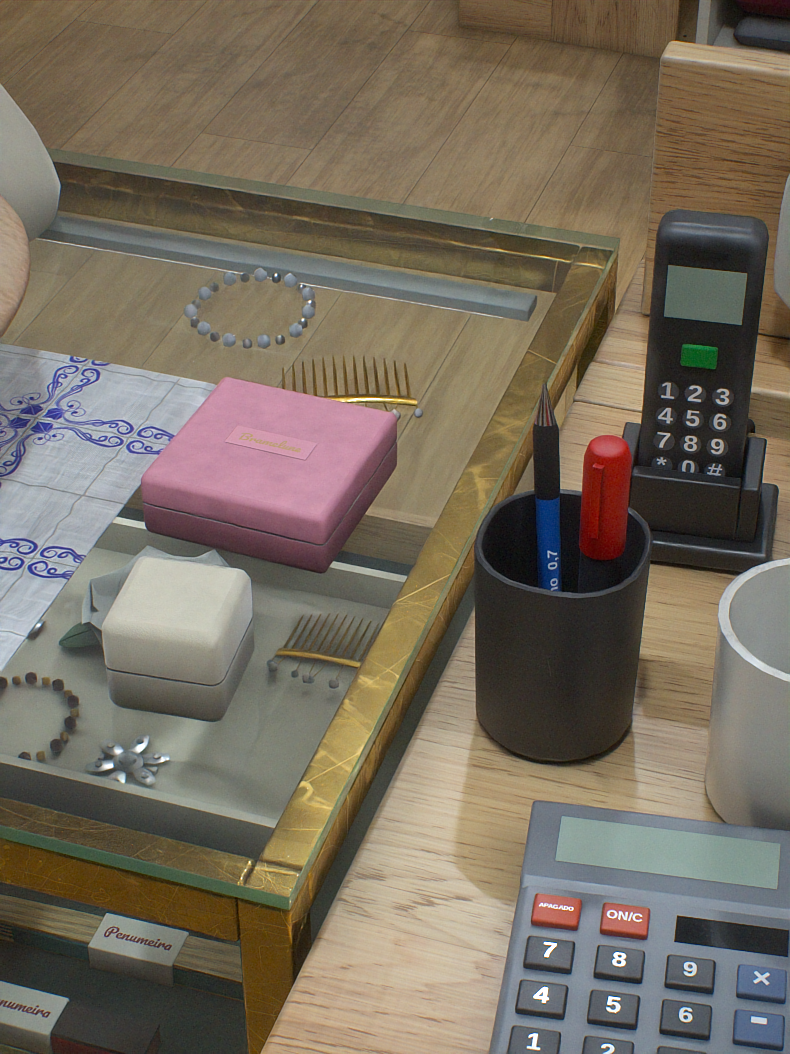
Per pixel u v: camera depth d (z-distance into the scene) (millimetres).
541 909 796
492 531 867
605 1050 743
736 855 812
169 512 946
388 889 826
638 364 1127
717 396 946
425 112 3417
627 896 805
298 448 957
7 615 912
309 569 935
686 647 942
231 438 963
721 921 794
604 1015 756
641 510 981
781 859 810
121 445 1014
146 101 3452
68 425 1028
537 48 3611
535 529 886
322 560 929
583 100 3450
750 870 808
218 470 944
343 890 826
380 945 803
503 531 876
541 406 853
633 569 874
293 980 812
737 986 767
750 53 1074
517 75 3526
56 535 958
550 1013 757
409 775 877
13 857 822
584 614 827
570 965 774
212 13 3731
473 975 791
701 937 788
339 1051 763
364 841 847
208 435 966
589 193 3197
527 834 824
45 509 973
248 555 944
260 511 925
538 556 883
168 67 3555
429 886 827
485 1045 765
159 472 943
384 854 841
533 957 777
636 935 787
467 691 918
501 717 875
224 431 969
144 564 867
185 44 3628
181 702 852
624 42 3584
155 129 3372
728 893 802
